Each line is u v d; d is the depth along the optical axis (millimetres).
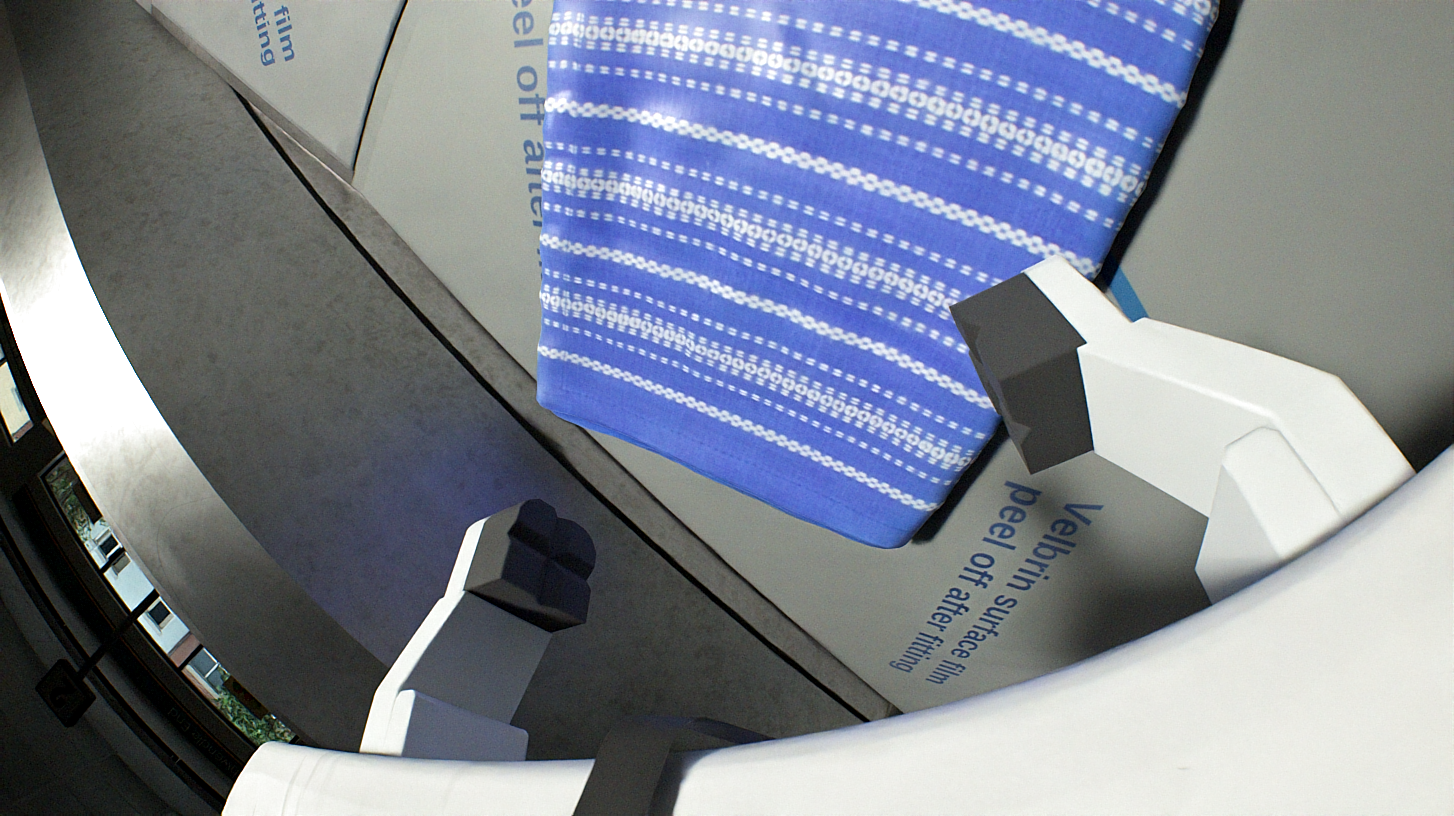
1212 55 78
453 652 72
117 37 147
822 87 121
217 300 178
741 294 172
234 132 201
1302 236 89
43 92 110
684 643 255
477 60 166
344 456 195
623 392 215
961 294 137
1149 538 165
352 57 180
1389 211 68
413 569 195
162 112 171
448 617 72
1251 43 70
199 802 2433
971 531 202
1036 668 236
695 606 268
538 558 80
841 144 129
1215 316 115
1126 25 80
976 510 195
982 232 126
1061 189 110
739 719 253
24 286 116
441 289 254
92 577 3267
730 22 119
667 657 246
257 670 153
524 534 81
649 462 265
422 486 212
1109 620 196
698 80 132
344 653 168
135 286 151
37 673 1545
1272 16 62
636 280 184
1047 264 54
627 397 215
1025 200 117
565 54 136
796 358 178
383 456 206
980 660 250
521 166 189
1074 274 50
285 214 211
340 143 218
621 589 248
